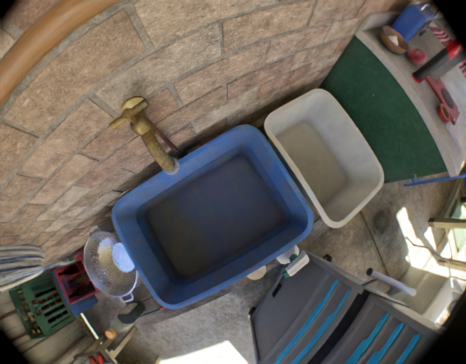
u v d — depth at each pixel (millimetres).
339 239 1097
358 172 615
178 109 387
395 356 175
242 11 214
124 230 511
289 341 516
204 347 991
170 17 174
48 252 626
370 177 554
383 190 1134
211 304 1064
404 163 489
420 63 314
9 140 150
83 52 148
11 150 163
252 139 567
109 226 698
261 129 741
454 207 862
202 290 466
